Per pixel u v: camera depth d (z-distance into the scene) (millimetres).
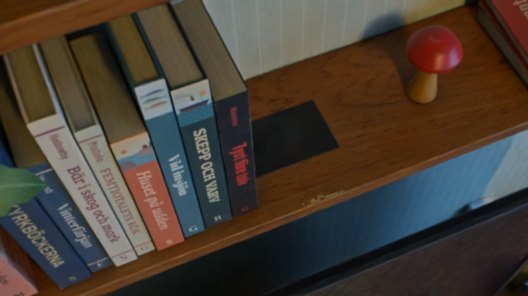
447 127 657
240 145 508
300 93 674
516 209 859
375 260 826
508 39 674
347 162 639
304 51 684
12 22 303
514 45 671
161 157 475
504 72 687
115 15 323
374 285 906
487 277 1171
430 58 597
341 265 822
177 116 443
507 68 689
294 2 614
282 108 666
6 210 358
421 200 1212
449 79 683
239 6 589
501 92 676
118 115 442
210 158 506
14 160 426
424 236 840
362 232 1230
